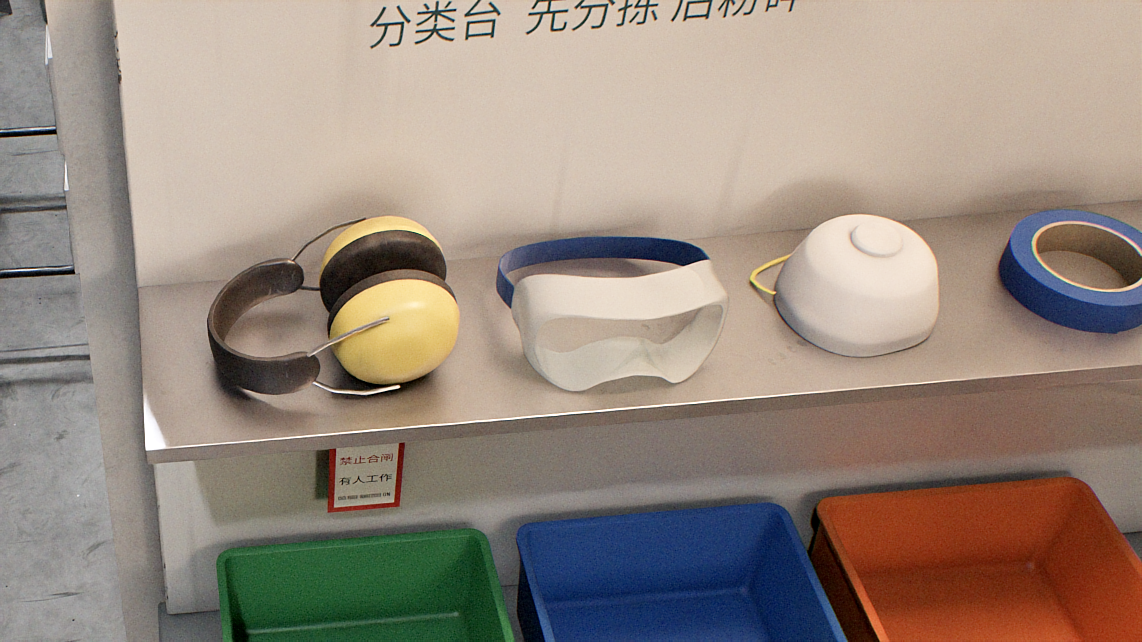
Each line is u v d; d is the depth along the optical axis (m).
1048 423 1.318
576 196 1.107
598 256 1.132
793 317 1.059
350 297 1.014
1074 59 1.045
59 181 3.344
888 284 1.013
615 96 1.045
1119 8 1.017
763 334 1.062
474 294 1.113
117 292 1.199
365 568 1.372
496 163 1.081
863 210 1.132
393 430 1.021
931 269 1.024
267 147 1.059
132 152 1.056
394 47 1.007
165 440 1.027
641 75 1.034
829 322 1.036
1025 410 1.304
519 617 1.401
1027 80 1.055
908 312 1.019
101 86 1.061
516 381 1.045
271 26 0.990
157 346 1.096
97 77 1.055
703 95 1.049
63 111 1.074
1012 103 1.069
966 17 1.015
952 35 1.025
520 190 1.100
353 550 1.354
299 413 1.037
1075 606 1.356
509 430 1.028
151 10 0.977
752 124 1.069
